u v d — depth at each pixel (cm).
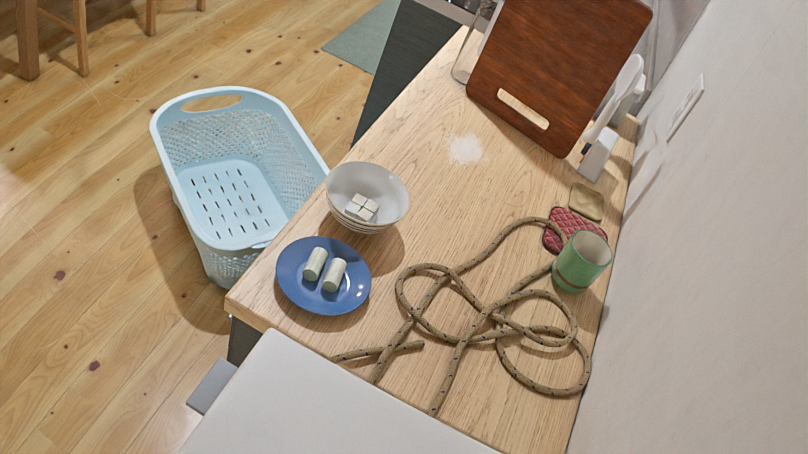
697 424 45.9
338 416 55.6
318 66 257.0
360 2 306.3
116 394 140.1
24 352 137.4
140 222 176.9
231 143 196.6
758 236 52.1
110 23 236.4
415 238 87.6
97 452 128.5
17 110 189.1
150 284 164.4
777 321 41.9
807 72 55.5
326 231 83.4
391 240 86.0
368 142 98.4
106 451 129.6
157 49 233.6
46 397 132.3
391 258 83.8
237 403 53.3
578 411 76.3
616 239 101.6
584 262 83.7
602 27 95.1
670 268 71.5
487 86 113.0
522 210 98.9
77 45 201.3
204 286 169.9
